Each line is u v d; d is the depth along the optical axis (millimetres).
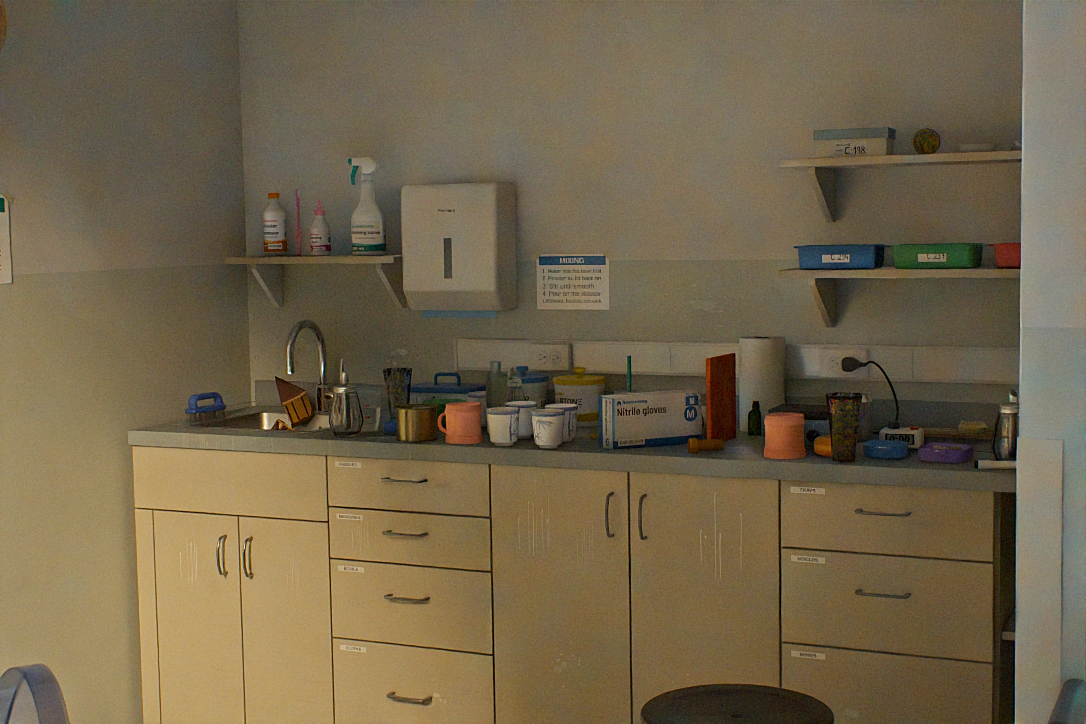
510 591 3644
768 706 2871
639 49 4000
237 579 3968
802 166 3617
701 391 4011
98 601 4007
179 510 4027
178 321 4279
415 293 4192
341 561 3832
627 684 3539
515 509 3619
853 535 3290
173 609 4062
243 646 3979
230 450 3943
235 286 4514
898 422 3501
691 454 3463
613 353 4072
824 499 3309
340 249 4426
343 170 4399
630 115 4026
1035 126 1365
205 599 4016
